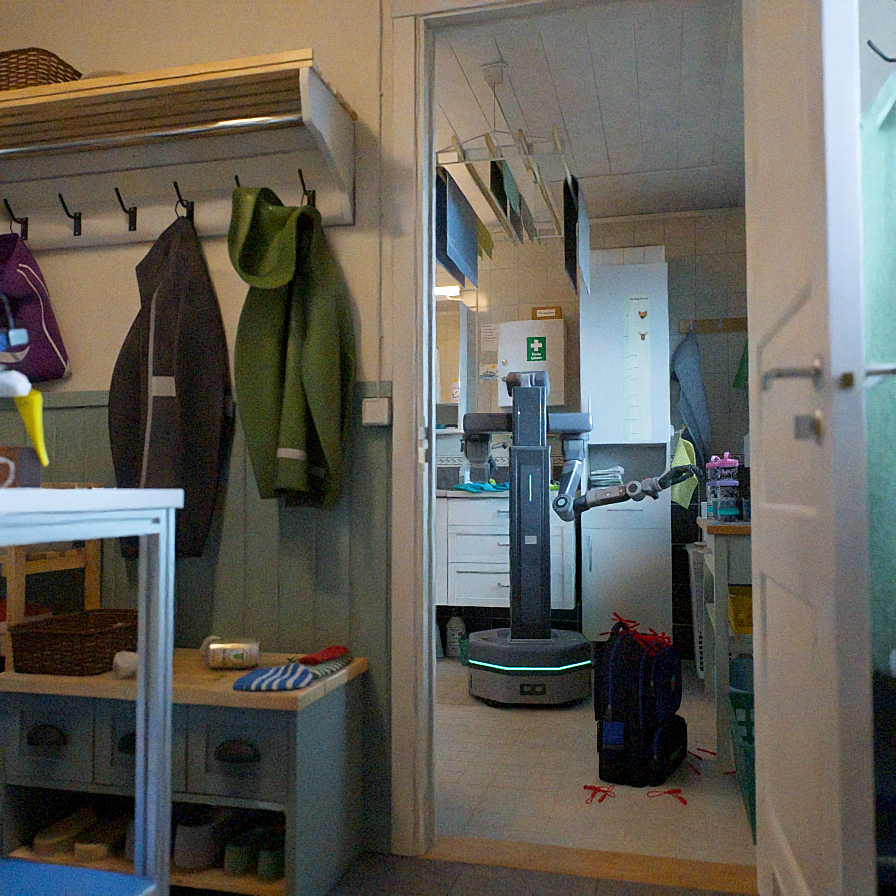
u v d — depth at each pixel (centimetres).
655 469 433.7
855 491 107.6
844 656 107.0
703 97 311.1
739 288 429.0
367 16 212.9
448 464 462.6
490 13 206.4
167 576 142.5
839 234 109.4
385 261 208.8
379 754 203.6
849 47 110.1
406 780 200.4
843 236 109.3
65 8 235.5
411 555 202.5
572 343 448.7
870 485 151.8
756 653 178.2
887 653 147.8
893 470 151.7
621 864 194.0
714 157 367.1
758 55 169.9
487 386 459.1
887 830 175.8
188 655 206.2
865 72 183.3
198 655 206.2
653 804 232.5
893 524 150.3
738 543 266.8
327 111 194.3
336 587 208.2
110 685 175.7
